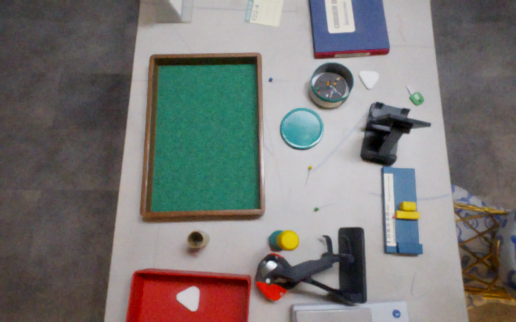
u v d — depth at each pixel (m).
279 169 0.608
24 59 1.672
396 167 0.606
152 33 0.676
